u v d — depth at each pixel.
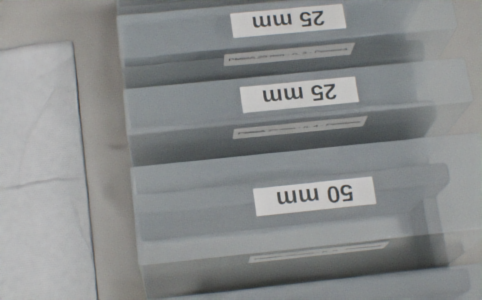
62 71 0.693
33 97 0.686
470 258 0.663
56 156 0.673
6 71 0.691
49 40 0.702
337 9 0.519
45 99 0.686
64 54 0.695
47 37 0.702
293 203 0.484
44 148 0.674
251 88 0.503
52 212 0.660
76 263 0.650
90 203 0.665
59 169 0.670
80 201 0.664
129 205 0.665
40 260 0.649
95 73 0.695
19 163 0.670
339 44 0.521
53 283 0.645
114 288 0.647
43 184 0.666
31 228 0.656
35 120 0.680
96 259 0.653
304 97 0.502
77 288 0.644
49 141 0.676
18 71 0.691
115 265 0.652
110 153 0.677
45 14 0.708
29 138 0.676
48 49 0.694
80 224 0.658
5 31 0.703
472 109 0.698
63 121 0.681
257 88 0.503
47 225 0.657
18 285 0.643
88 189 0.668
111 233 0.659
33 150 0.673
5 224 0.656
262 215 0.481
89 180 0.670
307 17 0.517
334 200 0.485
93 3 0.713
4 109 0.682
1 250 0.650
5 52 0.694
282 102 0.501
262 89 0.503
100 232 0.659
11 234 0.654
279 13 0.517
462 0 0.726
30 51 0.693
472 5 0.725
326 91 0.504
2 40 0.700
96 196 0.666
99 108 0.687
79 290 0.644
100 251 0.654
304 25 0.515
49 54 0.694
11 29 0.703
